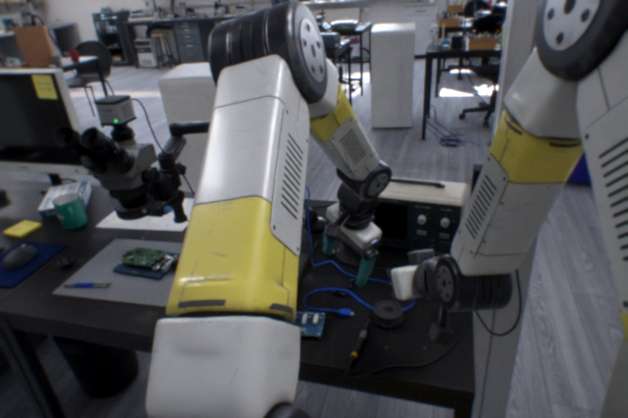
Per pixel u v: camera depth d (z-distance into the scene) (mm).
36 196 1687
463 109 4336
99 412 1706
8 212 1583
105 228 1425
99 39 8522
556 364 1737
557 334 1870
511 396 1628
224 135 403
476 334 1083
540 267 2268
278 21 428
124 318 1036
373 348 896
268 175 367
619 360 1010
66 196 1456
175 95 2815
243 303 313
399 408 1619
